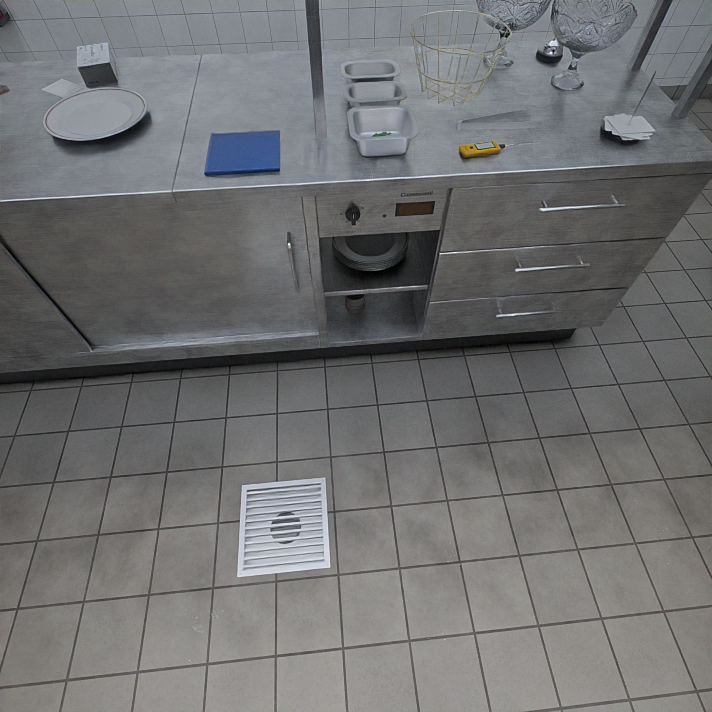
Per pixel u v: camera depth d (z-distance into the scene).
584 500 1.574
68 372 1.813
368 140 1.114
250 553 1.522
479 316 1.655
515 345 1.946
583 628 1.360
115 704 1.255
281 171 1.147
